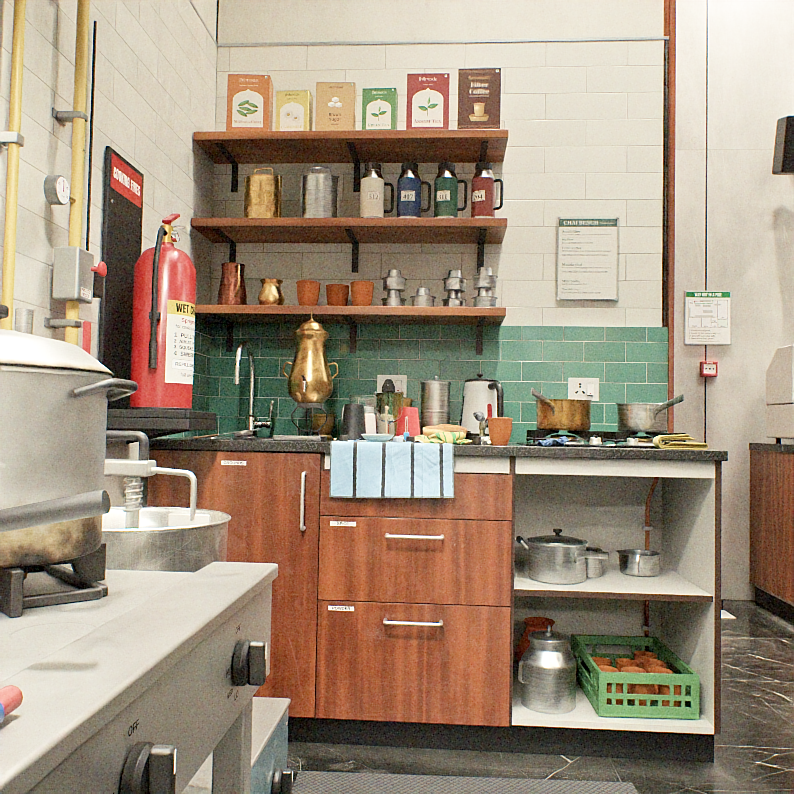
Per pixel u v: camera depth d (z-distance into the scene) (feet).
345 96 9.000
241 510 7.480
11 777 1.264
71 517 1.908
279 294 8.998
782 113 14.766
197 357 9.092
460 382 9.345
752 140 14.787
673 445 7.246
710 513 7.349
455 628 7.294
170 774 1.792
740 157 14.791
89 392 2.648
